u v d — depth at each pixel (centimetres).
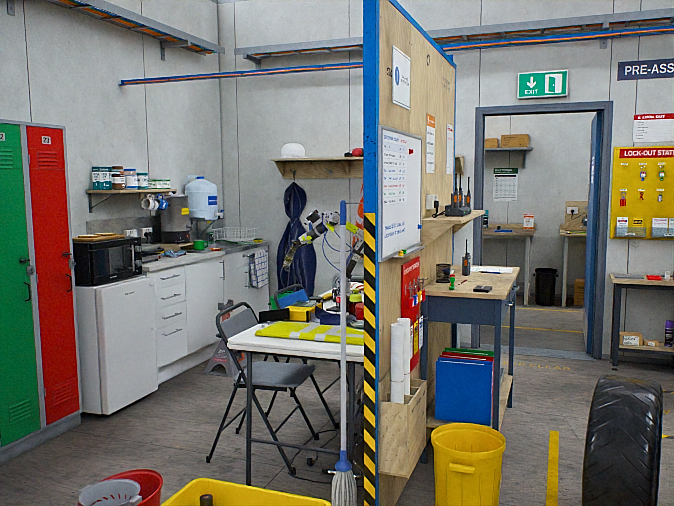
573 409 393.0
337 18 544.7
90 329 375.2
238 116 589.7
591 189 533.6
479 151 515.7
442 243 364.2
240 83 584.9
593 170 512.3
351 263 346.1
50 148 342.7
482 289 301.2
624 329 493.3
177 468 315.9
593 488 222.4
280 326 305.4
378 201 233.1
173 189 477.4
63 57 407.6
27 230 329.9
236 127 591.8
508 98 502.9
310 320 322.9
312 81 559.7
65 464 321.3
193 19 547.3
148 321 411.4
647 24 458.7
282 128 575.3
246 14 574.5
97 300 370.7
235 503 241.3
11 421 324.4
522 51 495.0
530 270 764.0
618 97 474.9
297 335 283.5
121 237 405.1
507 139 744.1
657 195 472.3
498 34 492.4
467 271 352.5
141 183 449.1
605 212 487.3
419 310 310.3
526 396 417.2
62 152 351.0
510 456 326.8
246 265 554.2
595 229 503.3
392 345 241.7
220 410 395.7
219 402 410.1
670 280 453.8
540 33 484.8
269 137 581.0
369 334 237.4
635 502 215.2
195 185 526.5
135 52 475.4
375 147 228.0
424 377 313.8
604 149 482.5
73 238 383.1
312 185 571.6
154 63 497.7
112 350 379.0
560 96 487.2
